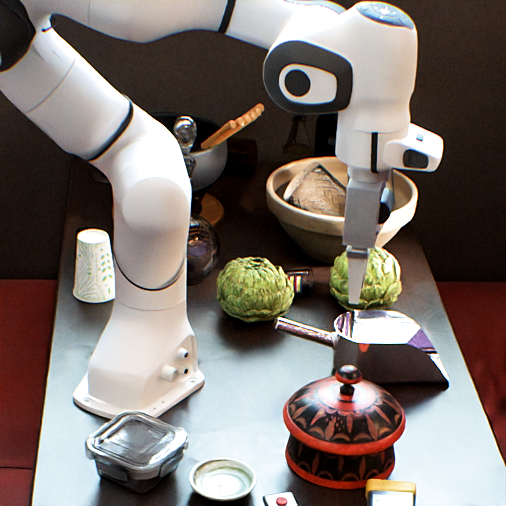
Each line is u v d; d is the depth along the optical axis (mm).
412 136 1451
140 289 1785
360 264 1537
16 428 2270
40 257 2746
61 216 2687
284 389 1912
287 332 1895
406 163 1444
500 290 2808
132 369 1805
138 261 1750
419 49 2520
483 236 2806
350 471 1698
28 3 1428
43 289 2702
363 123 1417
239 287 2005
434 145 1454
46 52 1557
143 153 1660
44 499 1660
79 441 1772
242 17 1481
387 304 2091
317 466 1705
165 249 1732
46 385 1887
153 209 1627
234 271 2023
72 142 1632
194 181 2244
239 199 2470
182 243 1756
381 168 1449
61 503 1655
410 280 2227
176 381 1884
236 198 2473
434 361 2001
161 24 1420
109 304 2099
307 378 1942
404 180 2282
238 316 2041
